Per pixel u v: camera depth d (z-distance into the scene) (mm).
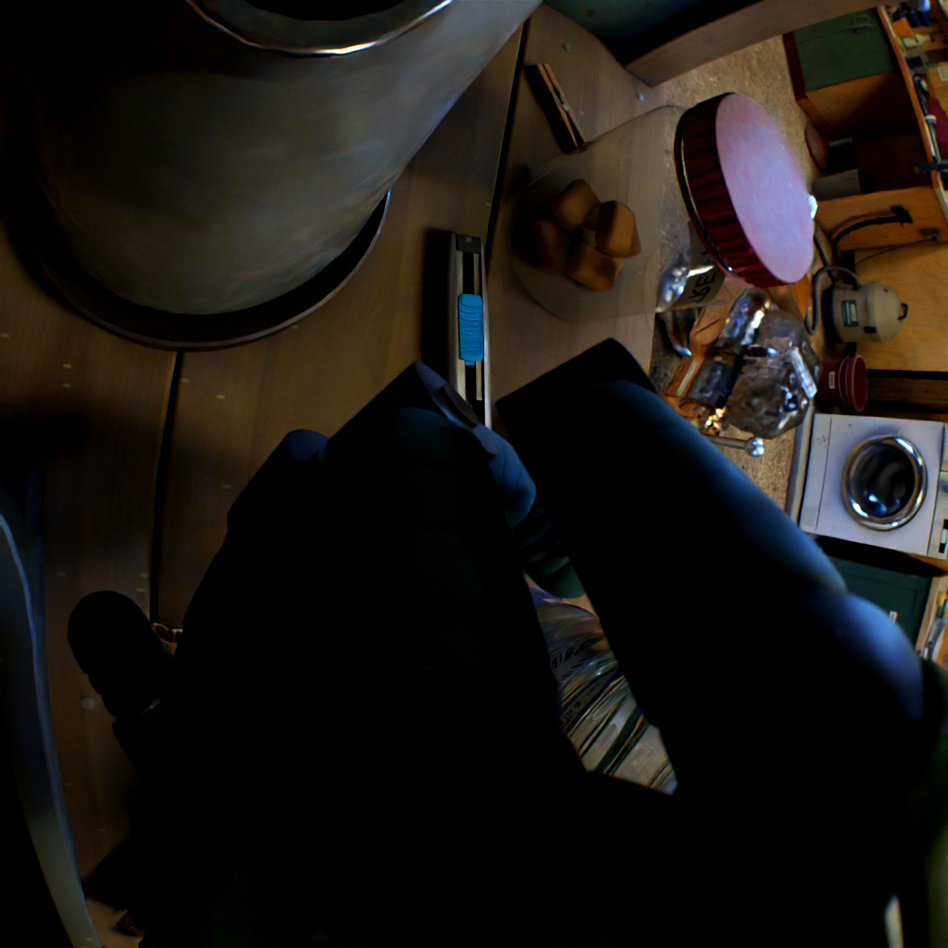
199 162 83
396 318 271
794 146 2183
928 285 2015
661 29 289
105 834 212
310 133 83
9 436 182
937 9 1318
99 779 211
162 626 225
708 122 170
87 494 205
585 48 312
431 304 280
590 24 304
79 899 103
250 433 242
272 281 176
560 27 299
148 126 71
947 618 1822
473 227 287
